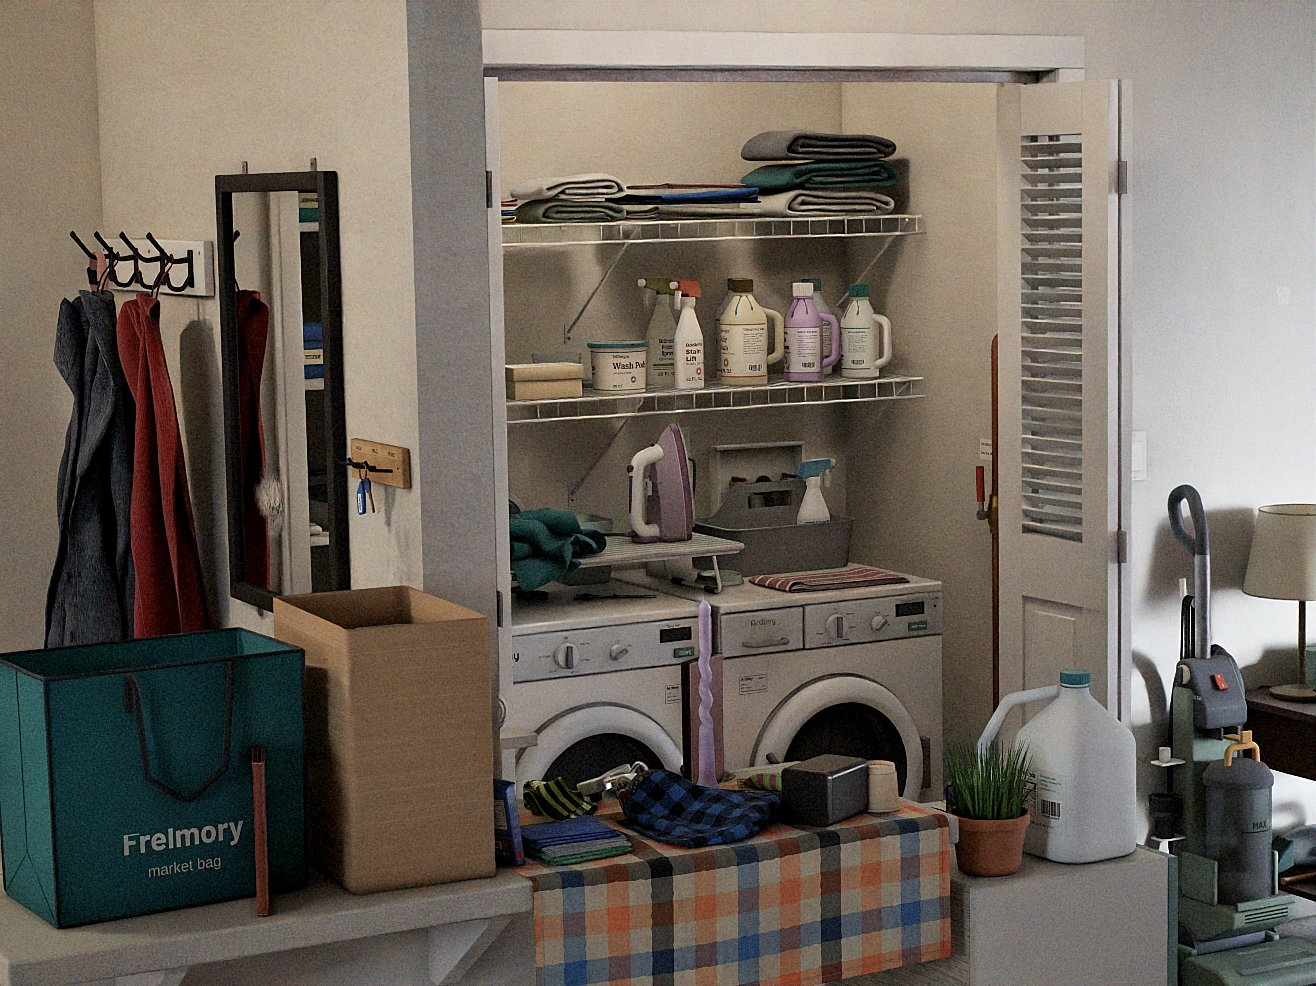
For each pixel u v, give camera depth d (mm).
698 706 3744
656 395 6147
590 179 6078
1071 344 5686
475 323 3617
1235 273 6093
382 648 3223
